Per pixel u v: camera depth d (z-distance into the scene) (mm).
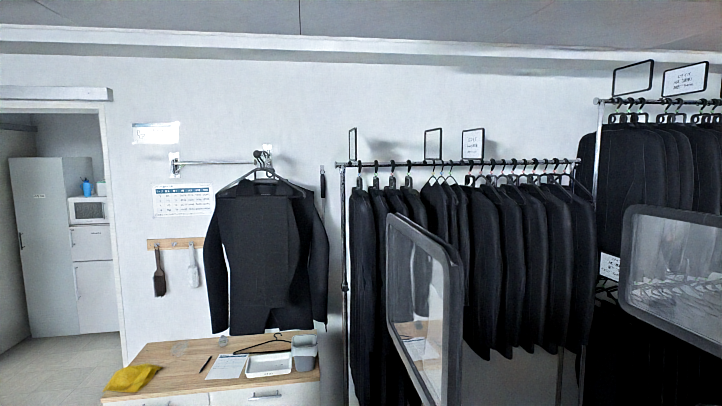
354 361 1951
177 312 2043
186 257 2015
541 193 1795
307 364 1732
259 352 1903
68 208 3695
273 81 1973
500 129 2201
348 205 2117
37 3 1353
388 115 2089
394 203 1698
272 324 1977
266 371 1693
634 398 2161
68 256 3732
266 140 2004
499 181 2241
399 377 1715
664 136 1775
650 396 2161
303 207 1888
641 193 1831
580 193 2233
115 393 1593
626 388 2092
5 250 3555
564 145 2278
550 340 1825
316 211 1903
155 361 1839
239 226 1723
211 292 1802
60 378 3092
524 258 1668
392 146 2114
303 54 1836
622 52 2015
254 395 1653
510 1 1376
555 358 2456
